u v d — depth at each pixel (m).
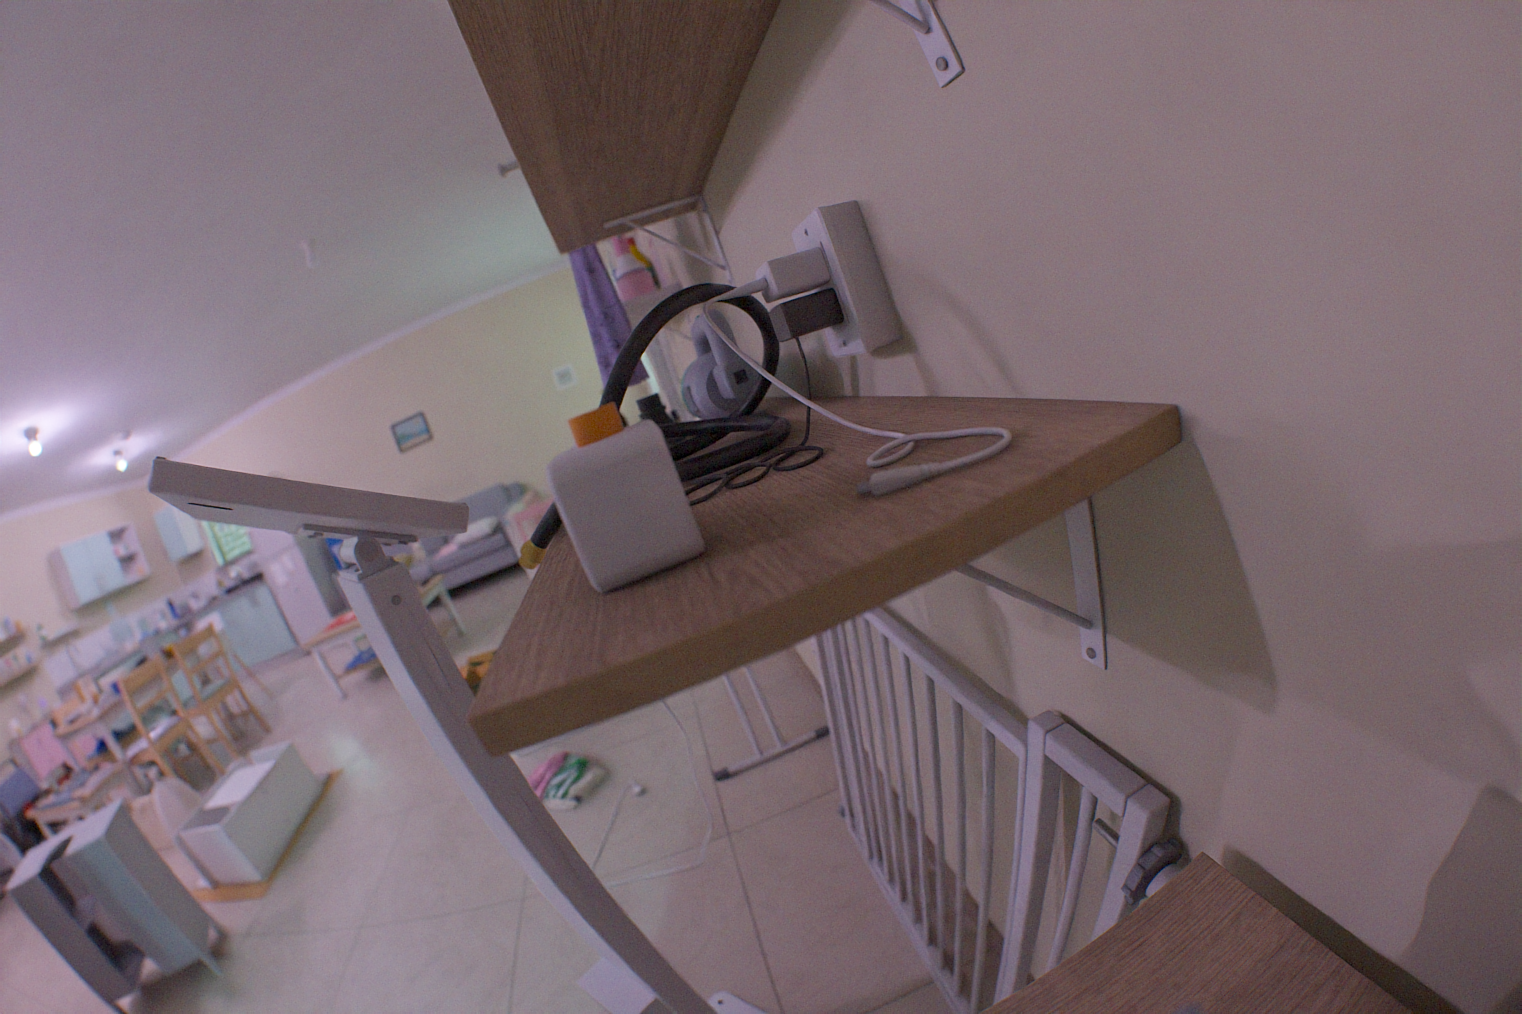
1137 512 0.241
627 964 0.456
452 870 1.299
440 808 1.629
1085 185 0.196
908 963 0.755
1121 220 0.187
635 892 1.118
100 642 2.956
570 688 0.158
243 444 4.506
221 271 2.003
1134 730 0.282
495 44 0.283
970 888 0.764
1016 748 0.392
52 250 0.919
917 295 0.370
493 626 3.495
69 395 1.782
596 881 0.455
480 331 4.954
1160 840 0.268
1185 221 0.157
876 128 0.322
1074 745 0.324
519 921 1.076
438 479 5.063
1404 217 0.074
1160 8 0.117
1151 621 0.250
